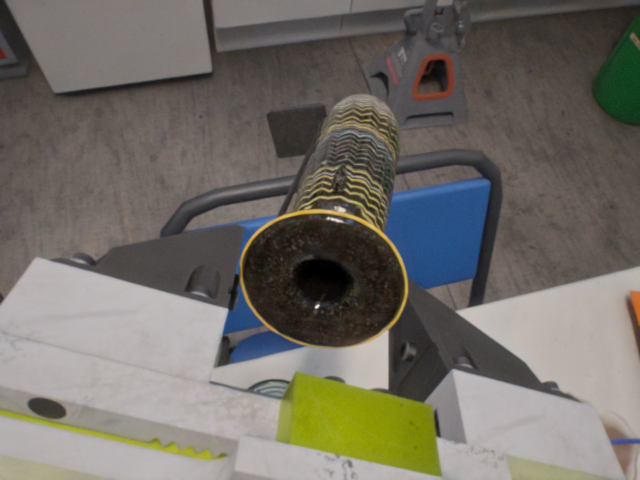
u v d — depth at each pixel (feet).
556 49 6.281
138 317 0.340
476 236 2.293
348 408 0.299
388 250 0.472
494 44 6.225
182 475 0.274
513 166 5.349
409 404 0.317
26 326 0.307
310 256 0.487
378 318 0.513
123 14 4.554
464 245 2.305
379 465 0.278
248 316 2.197
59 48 4.684
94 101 5.303
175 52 5.072
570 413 0.413
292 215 0.469
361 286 0.495
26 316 0.312
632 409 1.787
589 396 1.797
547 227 5.023
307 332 0.536
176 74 5.322
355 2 5.414
